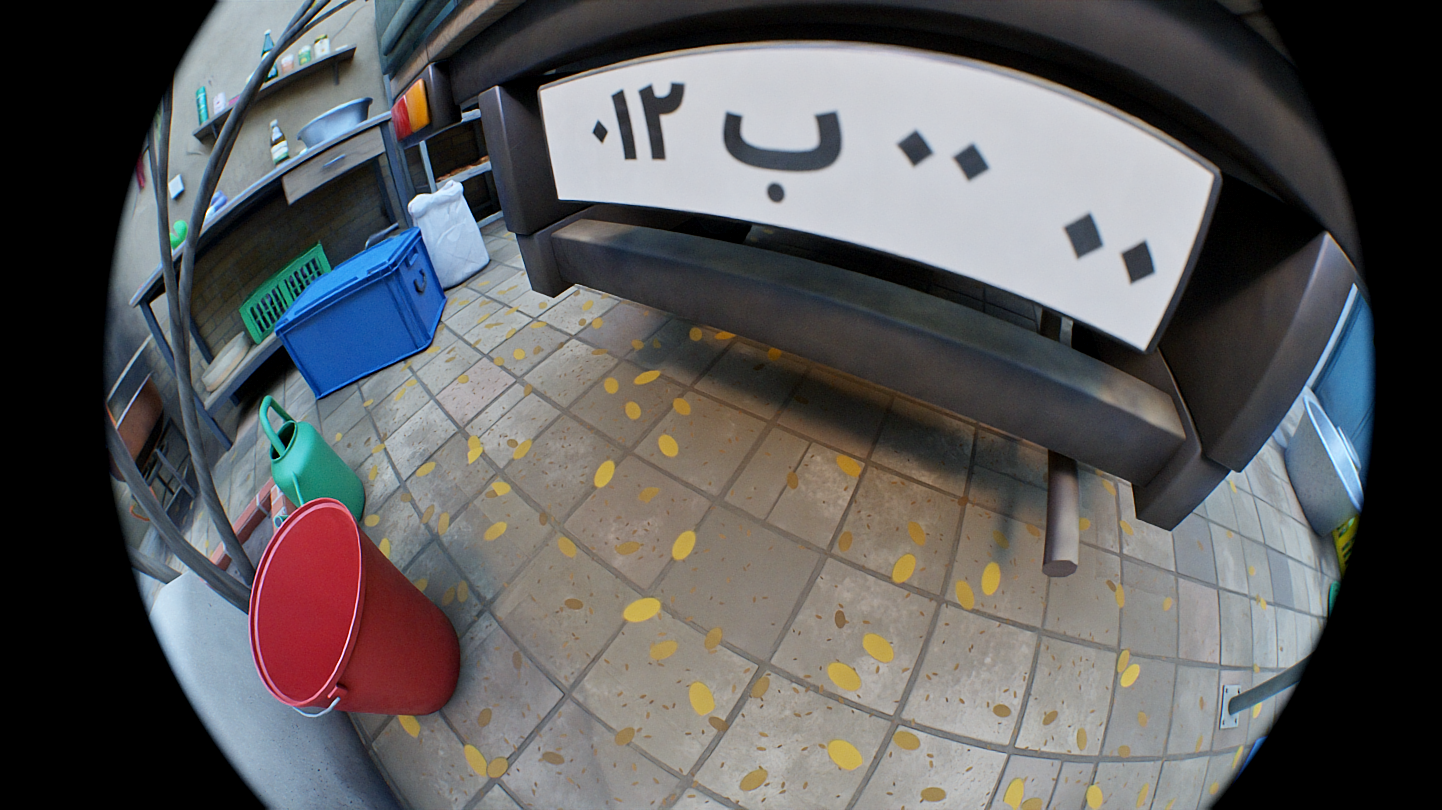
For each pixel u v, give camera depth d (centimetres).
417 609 33.5
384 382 88.2
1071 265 13.5
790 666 42.5
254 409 76.8
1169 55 5.4
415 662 27.8
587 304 112.2
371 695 19.2
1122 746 18.0
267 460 59.3
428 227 113.2
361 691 17.9
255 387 88.4
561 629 45.4
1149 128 7.6
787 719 36.7
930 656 40.8
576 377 87.3
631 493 64.2
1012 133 12.0
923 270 125.2
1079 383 21.5
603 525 59.4
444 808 18.3
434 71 29.2
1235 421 10.6
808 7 15.0
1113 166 9.7
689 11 17.6
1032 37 10.1
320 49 58.0
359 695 17.5
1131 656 29.3
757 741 34.5
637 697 38.8
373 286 79.3
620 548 56.4
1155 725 17.0
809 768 31.1
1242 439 10.3
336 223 119.8
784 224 21.4
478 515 58.9
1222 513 39.3
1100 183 10.6
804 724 36.0
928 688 37.3
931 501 60.4
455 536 55.0
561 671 40.6
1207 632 22.8
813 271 33.1
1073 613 39.5
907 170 15.9
